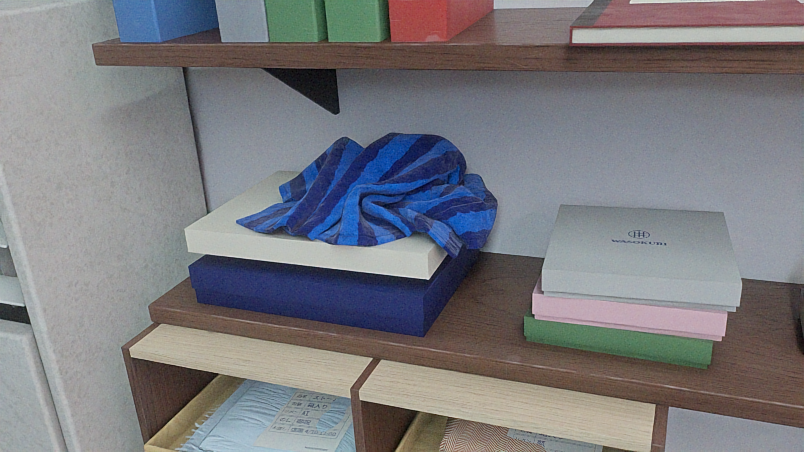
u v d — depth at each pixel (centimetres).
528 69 63.6
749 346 75.7
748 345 75.9
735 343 76.3
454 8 68.4
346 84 99.4
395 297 80.2
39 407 90.3
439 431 94.4
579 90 88.4
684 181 88.0
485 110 93.7
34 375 88.5
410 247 78.6
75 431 92.3
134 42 78.6
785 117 81.4
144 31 77.8
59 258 87.4
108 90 92.3
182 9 80.7
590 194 92.8
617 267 73.4
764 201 85.6
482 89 92.8
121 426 100.0
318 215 82.8
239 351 85.3
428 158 86.3
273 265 88.6
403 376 78.6
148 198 100.9
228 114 108.2
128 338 99.7
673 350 72.8
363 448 79.6
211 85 107.3
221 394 104.6
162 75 101.3
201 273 89.5
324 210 83.2
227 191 113.7
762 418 68.0
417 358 79.9
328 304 84.0
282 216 85.8
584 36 59.8
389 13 67.4
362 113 100.1
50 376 89.1
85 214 90.6
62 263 87.9
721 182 86.5
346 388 77.2
